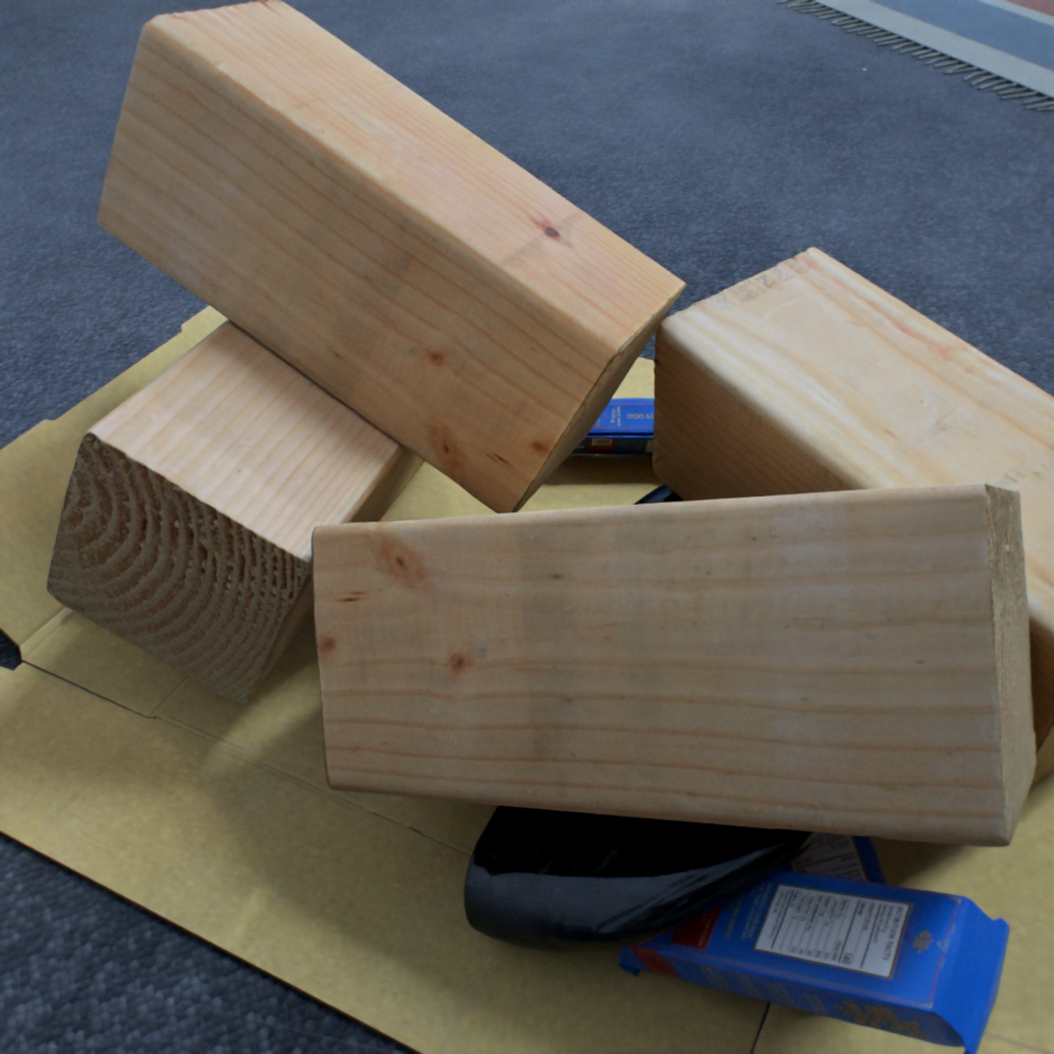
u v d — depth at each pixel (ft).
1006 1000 1.082
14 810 1.350
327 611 1.163
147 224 1.395
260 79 1.280
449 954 1.194
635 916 1.058
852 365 1.356
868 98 3.185
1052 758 1.240
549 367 1.260
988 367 1.333
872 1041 1.076
